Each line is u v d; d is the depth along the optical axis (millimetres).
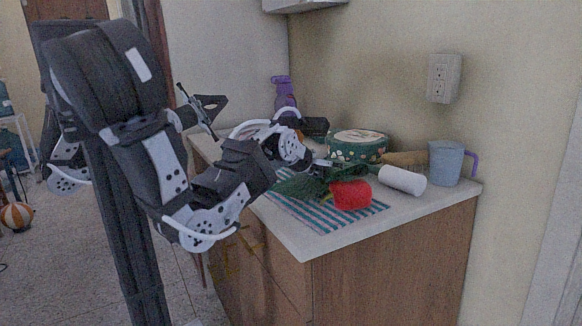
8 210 2273
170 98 1324
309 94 1414
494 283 810
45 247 2156
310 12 1282
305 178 818
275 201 734
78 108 322
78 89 300
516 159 705
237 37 1361
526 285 739
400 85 954
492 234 790
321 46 1264
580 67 573
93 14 4091
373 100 1068
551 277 676
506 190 738
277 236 641
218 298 1652
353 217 651
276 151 564
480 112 756
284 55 1484
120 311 1592
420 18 847
